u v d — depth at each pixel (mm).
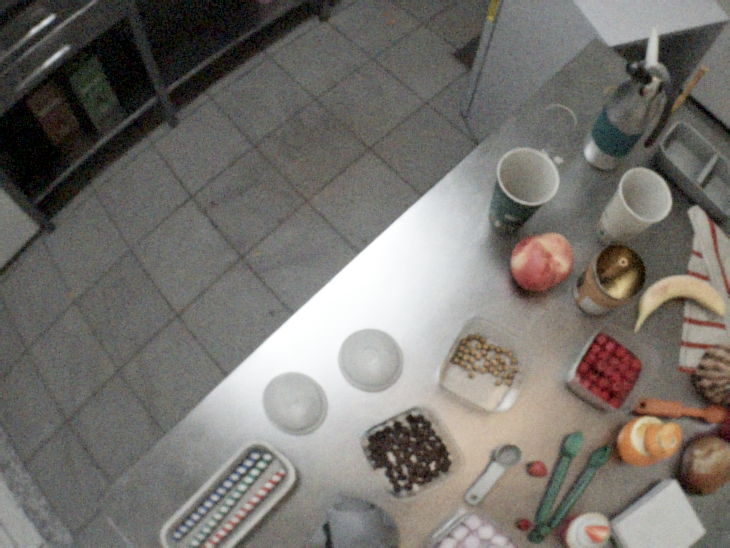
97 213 1573
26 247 1430
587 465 680
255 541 541
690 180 918
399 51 2169
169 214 1639
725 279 873
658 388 758
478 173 903
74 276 1439
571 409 724
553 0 1293
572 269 783
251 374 670
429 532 598
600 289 731
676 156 996
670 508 624
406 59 2153
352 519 485
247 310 1539
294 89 1987
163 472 560
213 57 1777
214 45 1798
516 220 799
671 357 788
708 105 2230
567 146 964
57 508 1004
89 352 1328
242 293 1563
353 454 641
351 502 516
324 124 1932
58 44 1106
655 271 865
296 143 1871
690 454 677
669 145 1007
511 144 945
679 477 681
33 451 1078
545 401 725
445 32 2268
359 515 490
